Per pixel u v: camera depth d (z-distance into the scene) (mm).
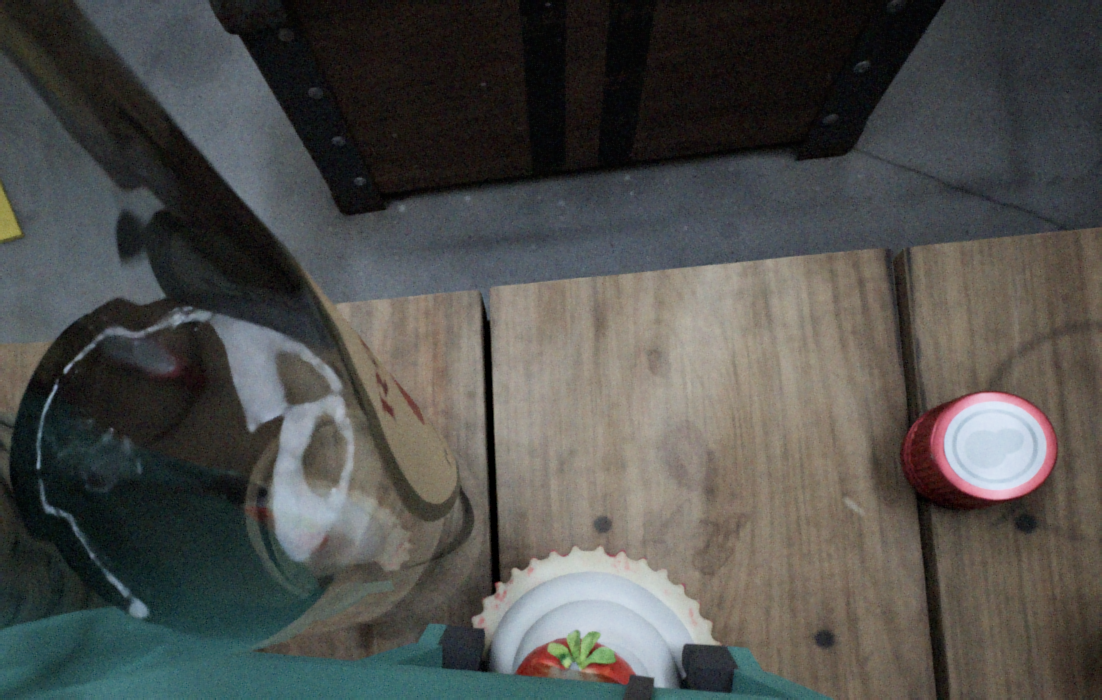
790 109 966
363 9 780
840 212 1055
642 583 185
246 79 1260
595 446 231
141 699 119
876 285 220
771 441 221
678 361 229
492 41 831
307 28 804
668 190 1105
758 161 1084
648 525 225
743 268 228
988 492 193
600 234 1117
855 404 218
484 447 237
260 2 753
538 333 238
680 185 1102
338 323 90
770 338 224
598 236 1117
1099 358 207
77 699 117
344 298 1184
